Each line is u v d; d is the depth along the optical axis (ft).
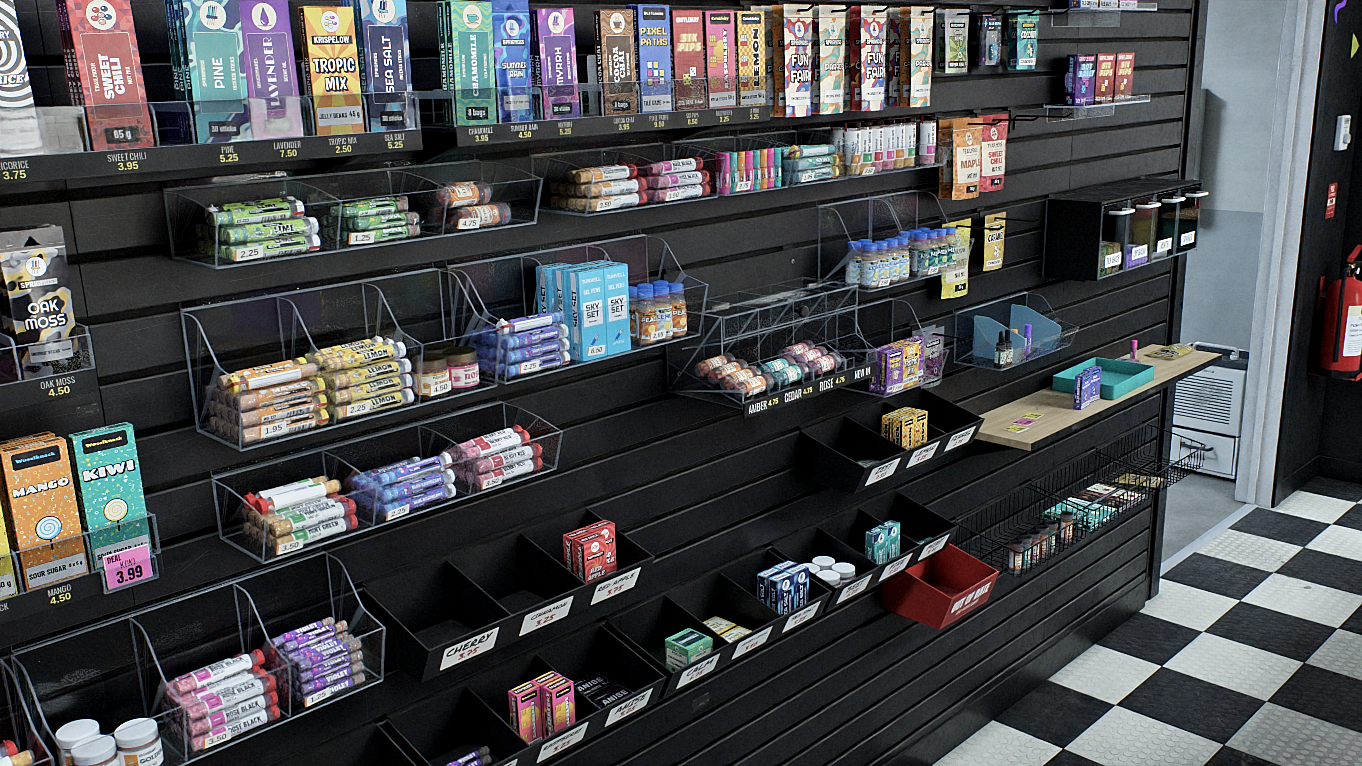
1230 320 17.105
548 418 6.488
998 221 9.233
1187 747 10.306
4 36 3.869
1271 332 15.053
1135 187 10.526
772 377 6.839
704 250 7.131
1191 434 16.777
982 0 8.768
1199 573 13.700
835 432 8.362
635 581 6.474
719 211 7.166
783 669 8.507
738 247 7.340
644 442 7.120
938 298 9.024
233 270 5.099
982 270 9.504
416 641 5.550
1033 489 10.439
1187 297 17.478
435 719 6.273
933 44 8.516
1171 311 12.236
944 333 9.166
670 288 6.486
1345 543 14.400
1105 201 9.628
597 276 6.036
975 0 8.704
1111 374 10.790
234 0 4.372
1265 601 12.963
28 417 4.619
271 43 4.552
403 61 4.902
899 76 7.726
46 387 4.126
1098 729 10.619
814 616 7.757
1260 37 16.045
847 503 8.631
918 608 8.932
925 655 9.787
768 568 8.065
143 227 4.805
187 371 5.032
